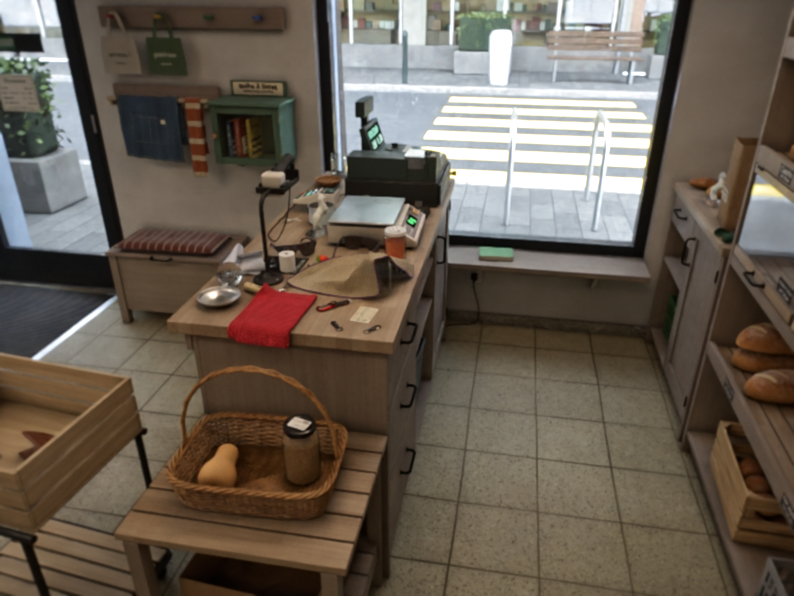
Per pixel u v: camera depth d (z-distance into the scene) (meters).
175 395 3.016
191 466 1.649
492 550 2.196
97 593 1.914
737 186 2.405
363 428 1.830
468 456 2.631
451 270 3.550
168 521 1.528
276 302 1.848
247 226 3.660
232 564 1.895
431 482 2.494
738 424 2.332
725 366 2.256
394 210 2.319
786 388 2.051
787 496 1.694
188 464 1.639
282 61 3.206
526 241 3.458
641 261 3.336
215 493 1.503
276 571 1.873
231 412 1.755
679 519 2.324
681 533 2.265
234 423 1.759
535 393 3.035
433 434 2.759
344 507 1.570
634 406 2.943
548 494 2.437
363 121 2.799
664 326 3.343
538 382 3.119
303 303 1.841
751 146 2.333
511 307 3.585
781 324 1.816
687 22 2.861
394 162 2.604
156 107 3.279
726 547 2.088
